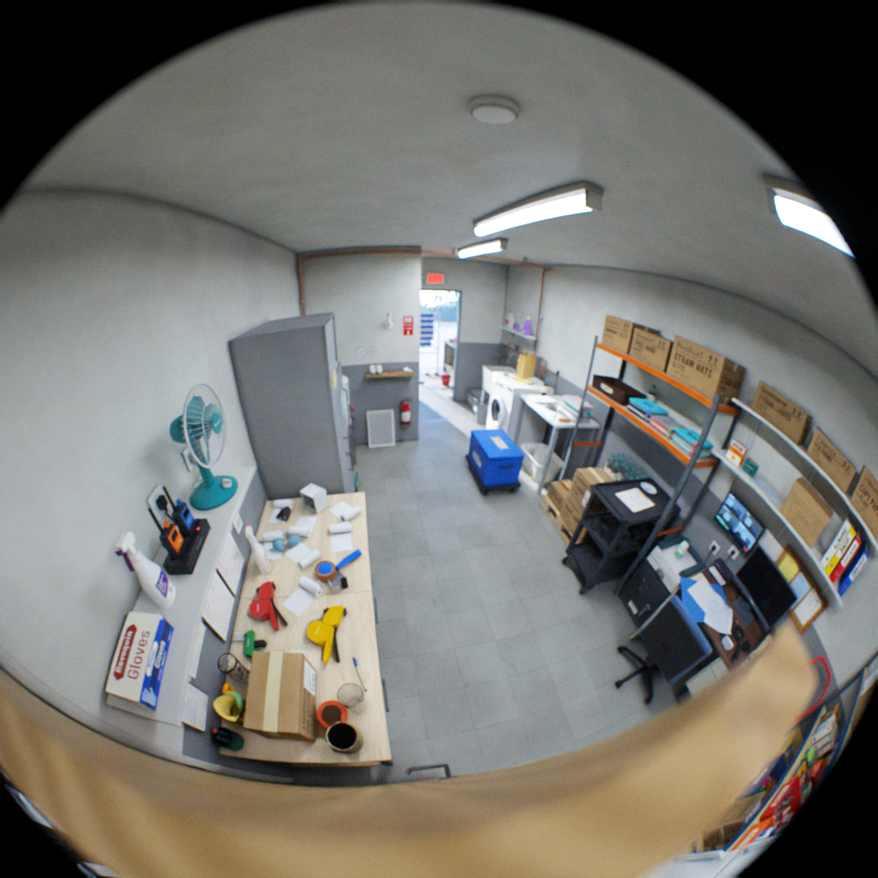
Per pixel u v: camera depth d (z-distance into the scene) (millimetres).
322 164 591
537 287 3508
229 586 1191
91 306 373
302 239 1906
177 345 844
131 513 635
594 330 2679
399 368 3701
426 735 1529
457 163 626
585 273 2511
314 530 1685
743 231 281
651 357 1662
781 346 745
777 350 791
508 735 1495
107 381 510
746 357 1076
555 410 3150
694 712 61
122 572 562
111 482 554
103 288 393
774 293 501
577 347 3043
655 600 1824
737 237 344
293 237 1763
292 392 1535
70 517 395
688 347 1307
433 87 208
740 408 1228
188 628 564
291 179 670
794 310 457
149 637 467
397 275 2976
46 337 254
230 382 1365
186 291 826
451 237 2161
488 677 1835
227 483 948
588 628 2066
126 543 481
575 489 2583
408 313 3283
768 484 1078
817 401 567
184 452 938
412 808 92
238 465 1475
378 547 2794
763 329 847
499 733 1512
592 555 2427
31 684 155
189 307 876
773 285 441
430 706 1686
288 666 886
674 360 1459
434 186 883
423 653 1996
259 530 1671
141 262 511
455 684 1806
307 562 1451
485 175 708
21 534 239
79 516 426
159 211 478
